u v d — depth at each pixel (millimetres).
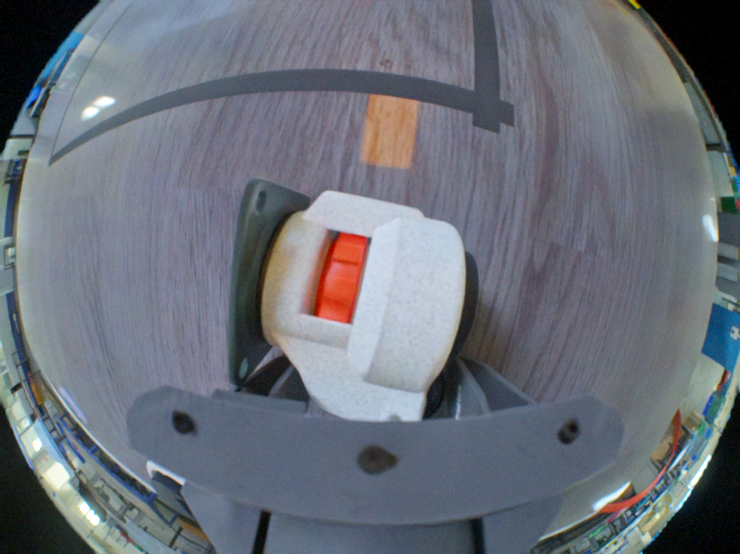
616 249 135
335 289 85
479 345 150
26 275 182
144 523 2061
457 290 77
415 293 76
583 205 132
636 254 134
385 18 117
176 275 152
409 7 113
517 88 122
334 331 85
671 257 129
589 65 107
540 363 151
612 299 141
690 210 115
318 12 116
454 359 104
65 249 157
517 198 135
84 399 200
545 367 152
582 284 141
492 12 107
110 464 1483
